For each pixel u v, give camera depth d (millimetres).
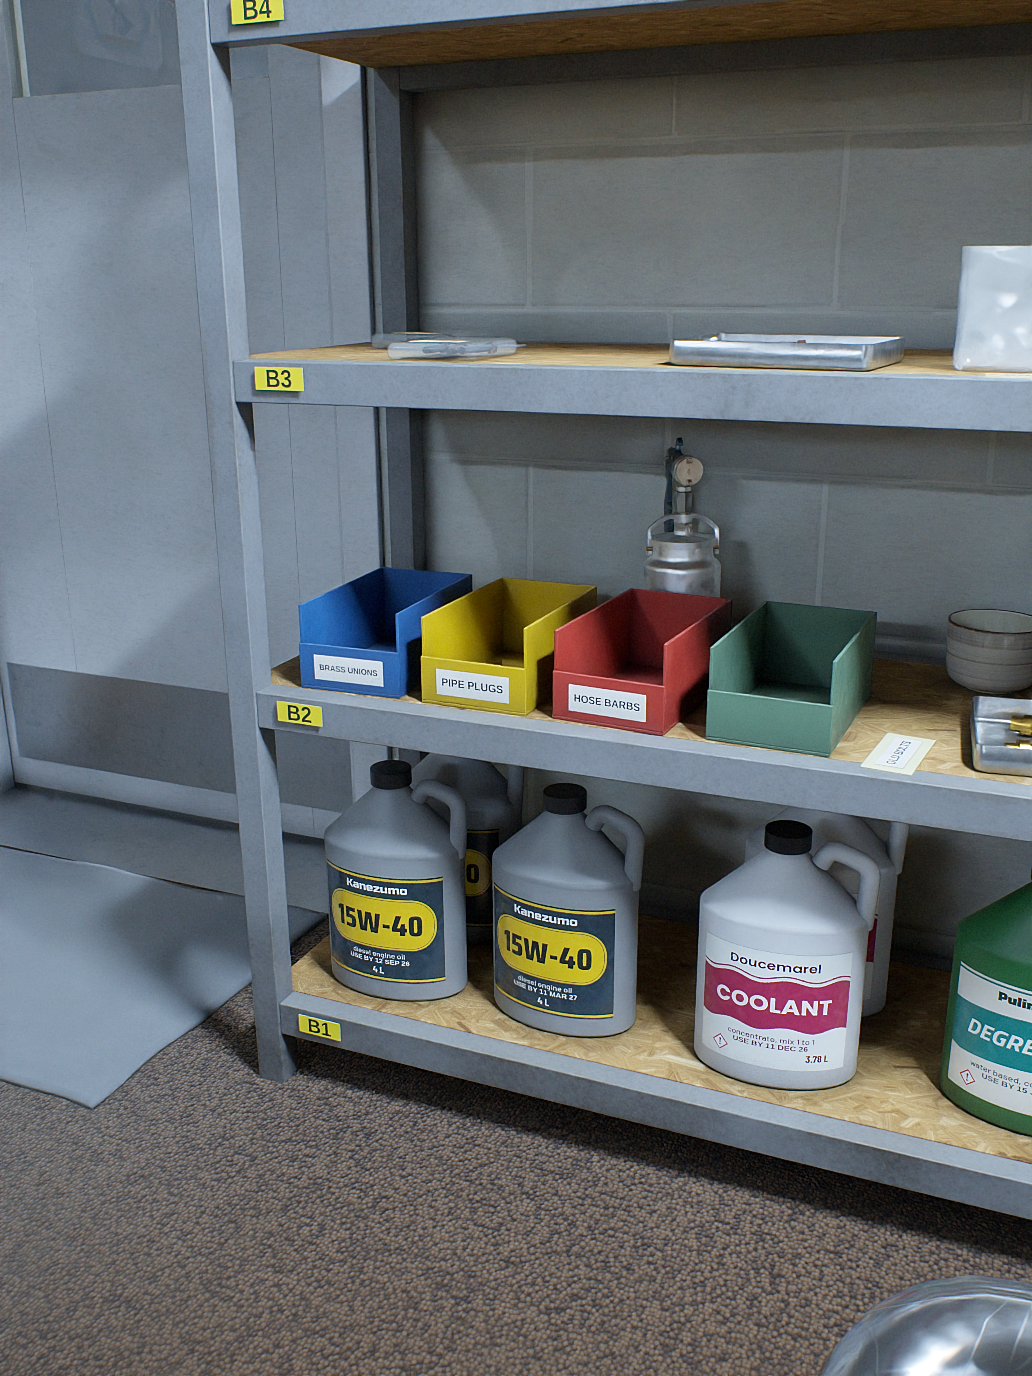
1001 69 1437
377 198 1775
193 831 2460
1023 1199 1332
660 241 1642
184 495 2299
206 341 1418
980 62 1444
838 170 1536
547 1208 1470
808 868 1432
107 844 2407
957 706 1463
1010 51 1394
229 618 1514
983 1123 1418
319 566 2230
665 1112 1477
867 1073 1510
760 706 1330
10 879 2265
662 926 1852
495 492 1835
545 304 1726
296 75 1987
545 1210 1466
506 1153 1562
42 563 2477
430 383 1330
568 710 1422
